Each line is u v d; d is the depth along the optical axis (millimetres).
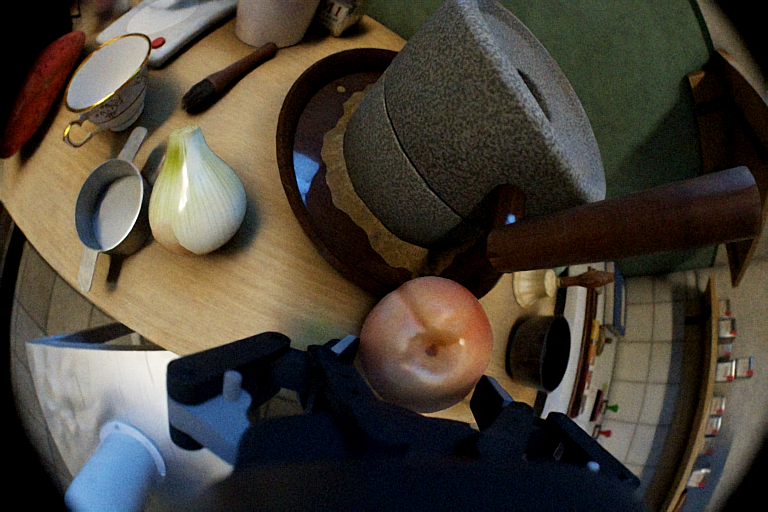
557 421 75
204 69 170
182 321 155
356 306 241
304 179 209
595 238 74
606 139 354
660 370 481
